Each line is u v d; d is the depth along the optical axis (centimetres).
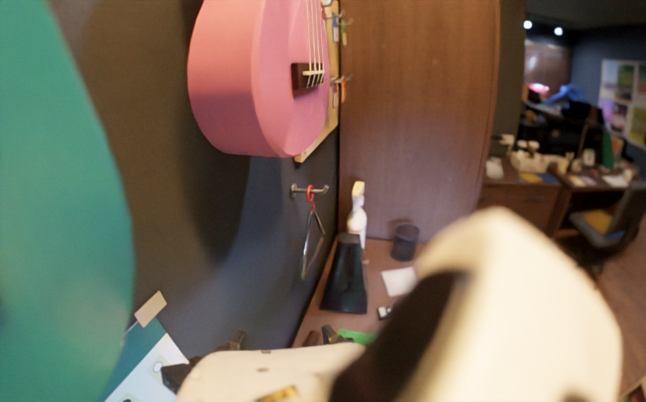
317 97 25.5
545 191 131.0
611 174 125.1
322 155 64.9
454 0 58.3
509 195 139.9
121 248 5.9
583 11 269.6
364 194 80.8
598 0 201.8
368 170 78.3
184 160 19.9
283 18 17.0
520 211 139.8
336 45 65.3
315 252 49.9
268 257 36.8
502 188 140.4
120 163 13.7
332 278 53.1
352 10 66.9
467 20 58.8
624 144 142.3
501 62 163.6
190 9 18.6
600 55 305.0
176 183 19.0
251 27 14.0
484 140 65.7
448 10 59.6
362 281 51.9
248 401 5.4
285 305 44.4
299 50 20.3
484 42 58.9
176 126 18.9
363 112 74.0
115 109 13.1
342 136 77.7
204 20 15.3
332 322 51.1
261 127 15.3
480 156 67.2
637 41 192.0
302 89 21.3
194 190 21.2
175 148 18.9
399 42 65.9
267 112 15.5
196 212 21.5
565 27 396.3
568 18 338.6
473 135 66.4
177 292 18.1
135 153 15.0
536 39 433.1
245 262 30.1
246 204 30.4
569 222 180.8
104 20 11.2
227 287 25.9
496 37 57.6
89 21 10.2
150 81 15.8
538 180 133.5
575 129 164.6
